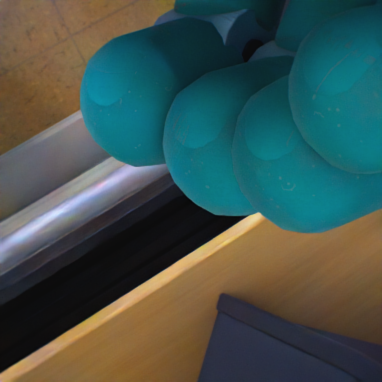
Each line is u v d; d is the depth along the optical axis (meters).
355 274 0.515
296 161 0.120
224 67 0.156
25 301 0.859
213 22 0.161
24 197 1.299
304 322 0.506
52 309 0.868
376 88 0.104
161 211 0.899
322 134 0.109
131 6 1.437
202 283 0.484
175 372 0.482
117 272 0.888
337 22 0.107
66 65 1.408
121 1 1.431
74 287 0.870
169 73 0.148
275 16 0.167
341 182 0.120
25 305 0.856
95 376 0.467
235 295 0.490
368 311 0.520
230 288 0.489
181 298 0.480
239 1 0.162
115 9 1.428
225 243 0.487
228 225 0.920
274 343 0.425
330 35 0.106
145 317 0.474
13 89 1.383
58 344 0.464
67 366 0.462
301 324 0.505
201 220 0.914
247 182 0.126
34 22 1.387
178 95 0.145
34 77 1.393
